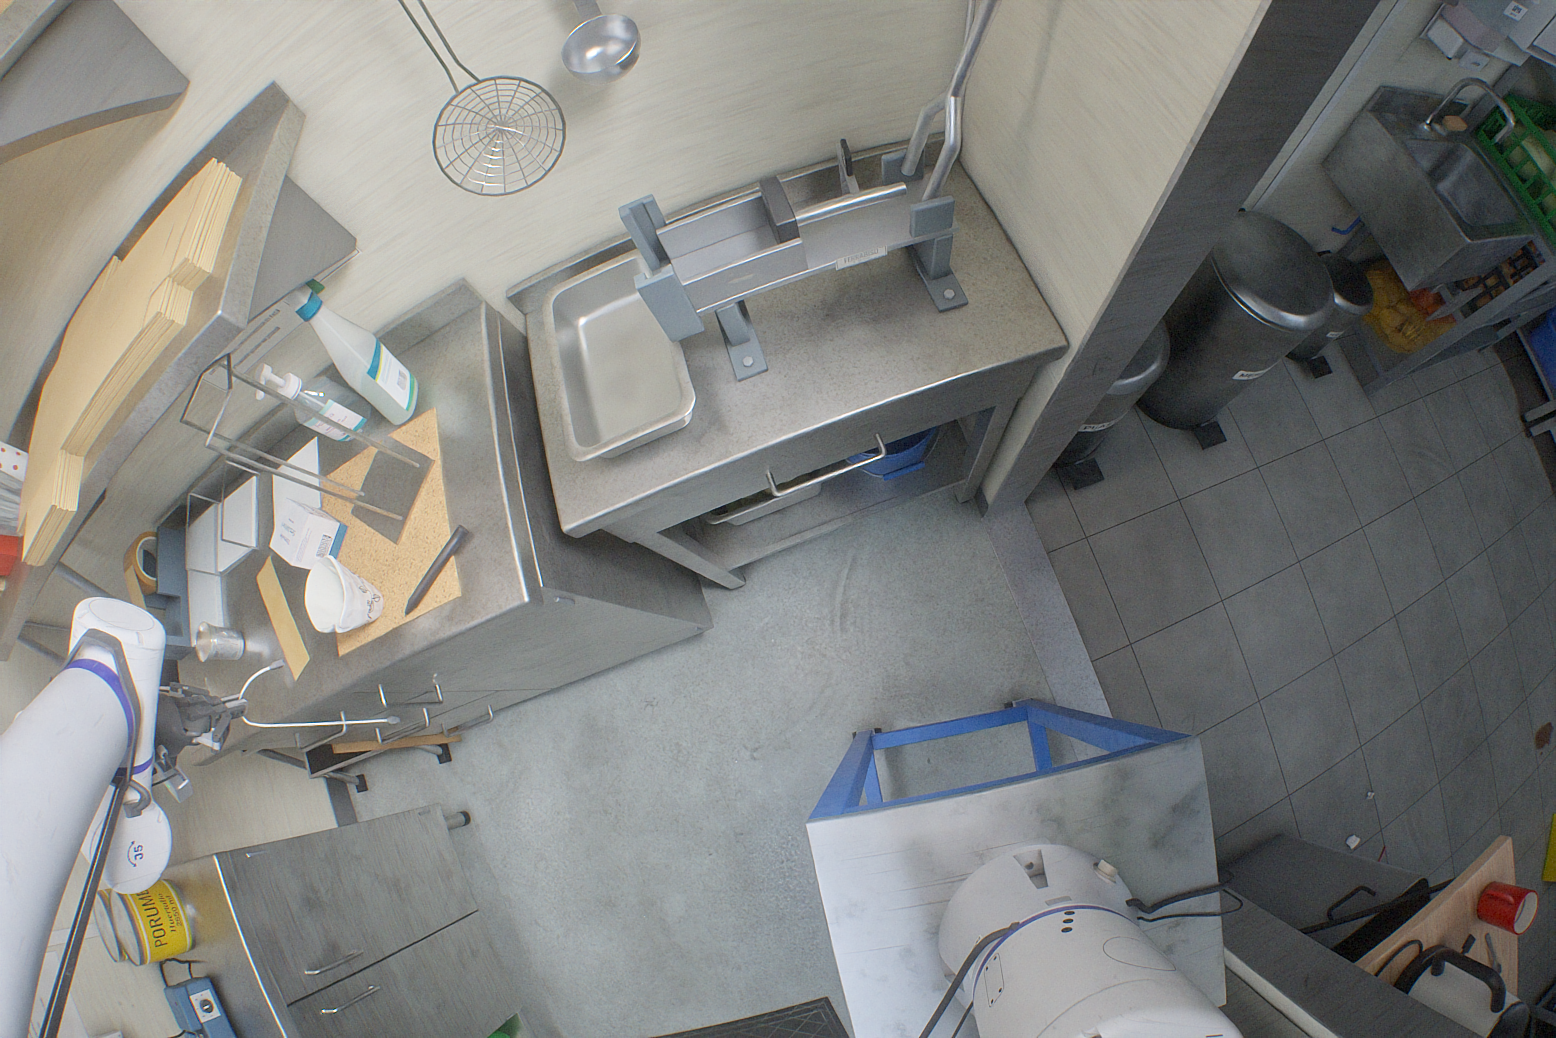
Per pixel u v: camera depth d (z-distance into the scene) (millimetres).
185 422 315
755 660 1466
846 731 1438
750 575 1502
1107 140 449
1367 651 1464
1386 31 561
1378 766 1405
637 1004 1299
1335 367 1621
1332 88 724
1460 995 501
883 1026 504
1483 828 1352
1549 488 1564
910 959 518
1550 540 1527
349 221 433
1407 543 1521
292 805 1128
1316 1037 554
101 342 189
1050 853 514
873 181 747
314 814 1200
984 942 424
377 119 350
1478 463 1574
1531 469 1576
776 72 535
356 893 844
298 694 563
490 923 1327
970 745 1432
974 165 729
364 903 851
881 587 1497
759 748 1429
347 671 570
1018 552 1511
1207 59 293
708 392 690
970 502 1535
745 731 1436
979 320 707
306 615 581
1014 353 699
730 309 617
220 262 226
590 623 870
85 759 129
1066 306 677
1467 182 844
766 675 1460
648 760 1421
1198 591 1496
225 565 583
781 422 683
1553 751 1386
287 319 481
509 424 665
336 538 580
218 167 214
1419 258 852
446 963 989
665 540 940
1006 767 1422
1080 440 1361
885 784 1416
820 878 533
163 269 195
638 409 686
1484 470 1570
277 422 595
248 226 239
